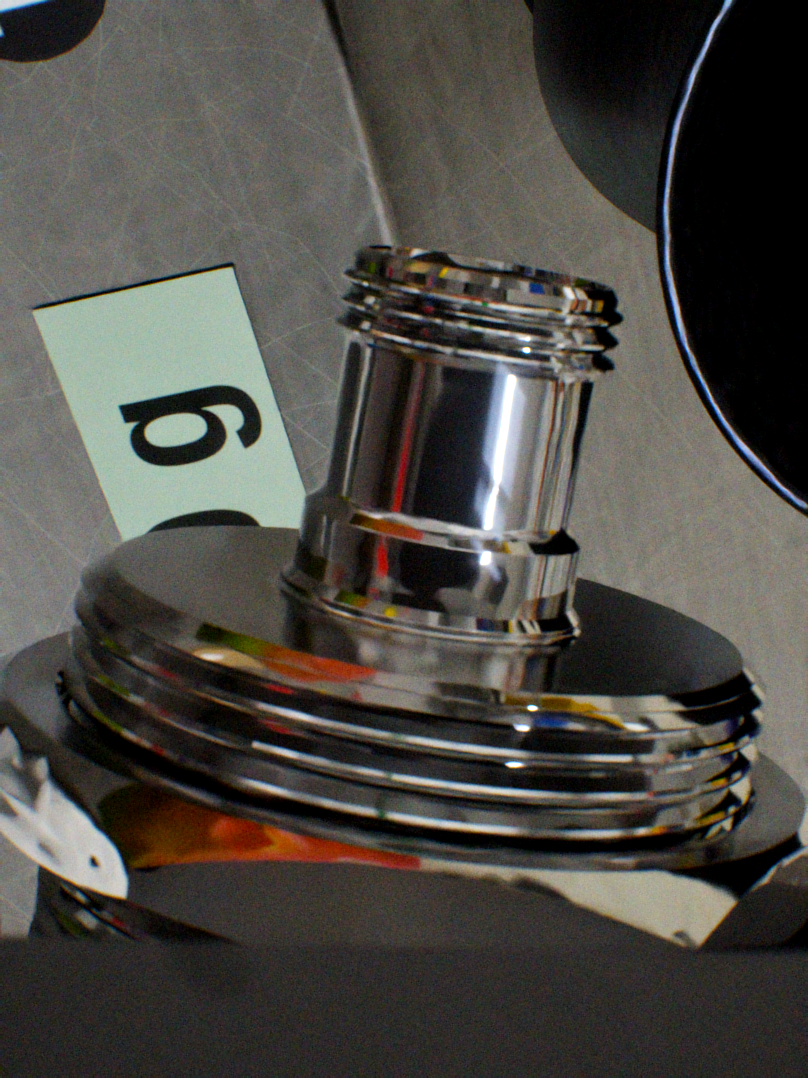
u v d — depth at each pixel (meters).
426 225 0.299
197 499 0.292
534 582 0.096
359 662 0.088
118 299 0.271
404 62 0.284
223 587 0.097
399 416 0.095
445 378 0.095
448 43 0.282
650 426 0.323
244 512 0.294
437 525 0.095
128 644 0.093
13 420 0.282
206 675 0.090
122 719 0.093
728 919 0.088
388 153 0.292
